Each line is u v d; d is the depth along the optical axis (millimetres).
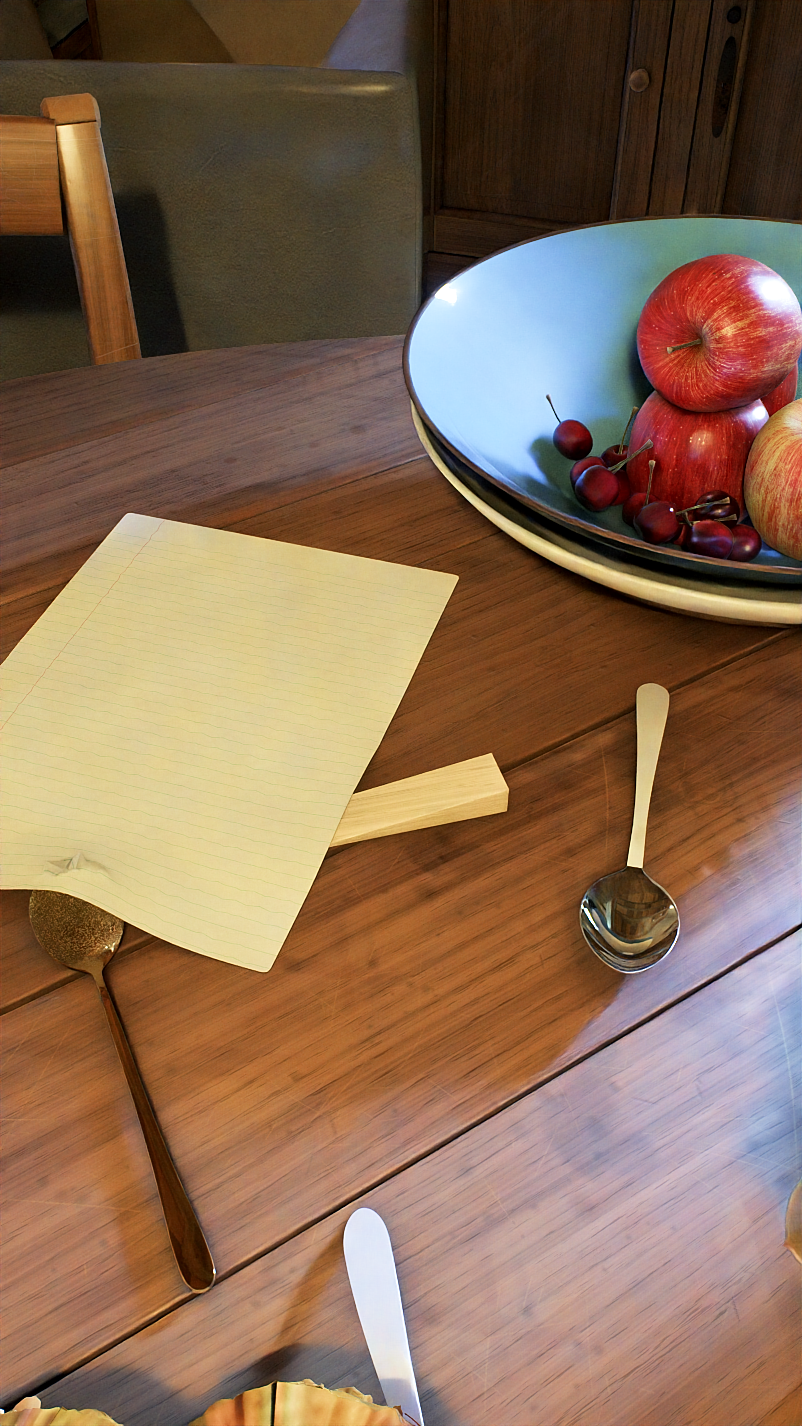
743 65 2111
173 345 1764
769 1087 541
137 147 1599
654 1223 498
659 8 2088
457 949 590
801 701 711
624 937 593
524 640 746
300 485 857
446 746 683
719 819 648
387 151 1592
